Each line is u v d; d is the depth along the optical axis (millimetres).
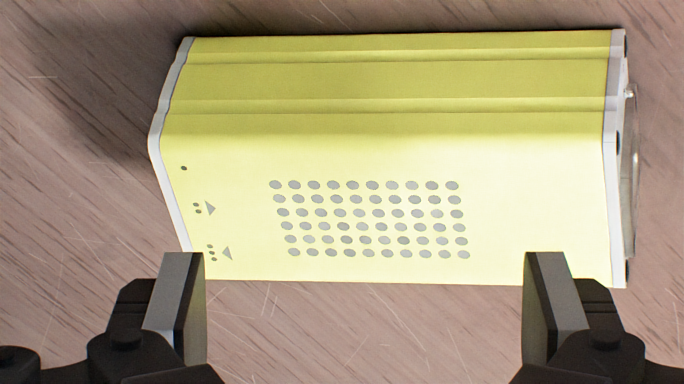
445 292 423
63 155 411
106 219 426
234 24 369
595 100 333
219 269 374
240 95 353
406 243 357
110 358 240
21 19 379
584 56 344
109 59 384
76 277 446
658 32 349
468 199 343
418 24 360
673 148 373
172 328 253
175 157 350
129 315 268
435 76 346
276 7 363
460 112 338
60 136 406
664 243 396
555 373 223
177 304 262
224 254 370
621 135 341
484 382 448
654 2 344
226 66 361
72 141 407
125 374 235
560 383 220
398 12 358
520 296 419
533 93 337
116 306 271
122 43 379
